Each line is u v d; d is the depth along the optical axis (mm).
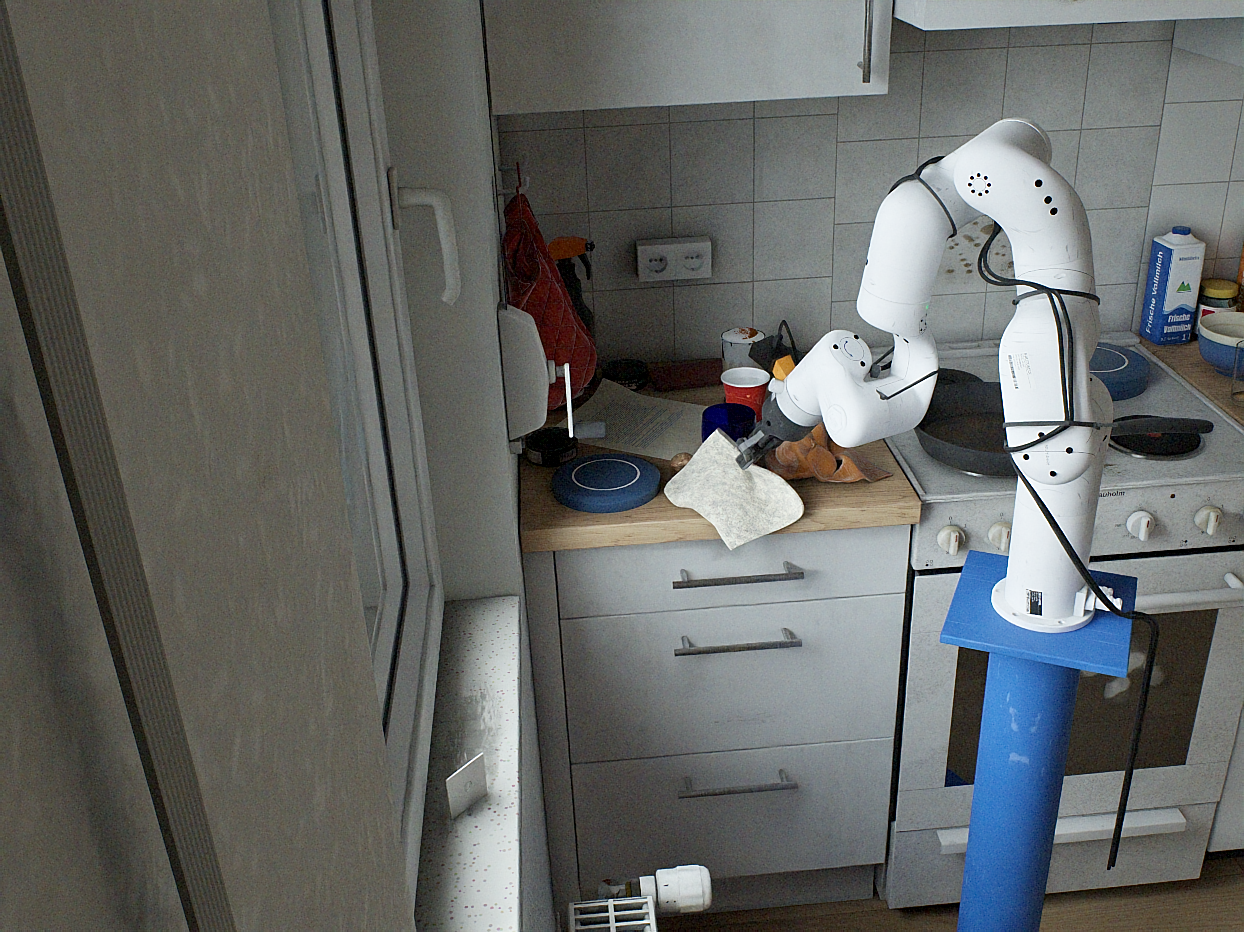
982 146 1311
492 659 1576
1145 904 2278
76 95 190
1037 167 1292
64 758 168
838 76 1824
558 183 2188
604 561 1874
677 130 2163
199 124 258
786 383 1644
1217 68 2186
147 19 227
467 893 1221
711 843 2145
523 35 1764
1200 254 2255
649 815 2106
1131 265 2341
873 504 1824
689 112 2150
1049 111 2198
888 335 2367
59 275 149
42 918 158
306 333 357
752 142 2182
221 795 241
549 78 1794
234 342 275
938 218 1402
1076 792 2133
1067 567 1480
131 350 207
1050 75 2169
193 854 184
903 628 2006
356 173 1327
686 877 1439
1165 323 2307
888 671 2009
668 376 2270
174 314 233
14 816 152
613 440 2054
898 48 2129
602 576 1885
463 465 1620
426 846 1282
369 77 1297
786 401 1641
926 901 2228
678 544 1871
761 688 2004
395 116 1415
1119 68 2173
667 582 1899
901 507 1826
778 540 1881
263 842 269
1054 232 1318
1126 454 1957
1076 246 1329
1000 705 1592
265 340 305
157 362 221
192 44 257
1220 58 2012
